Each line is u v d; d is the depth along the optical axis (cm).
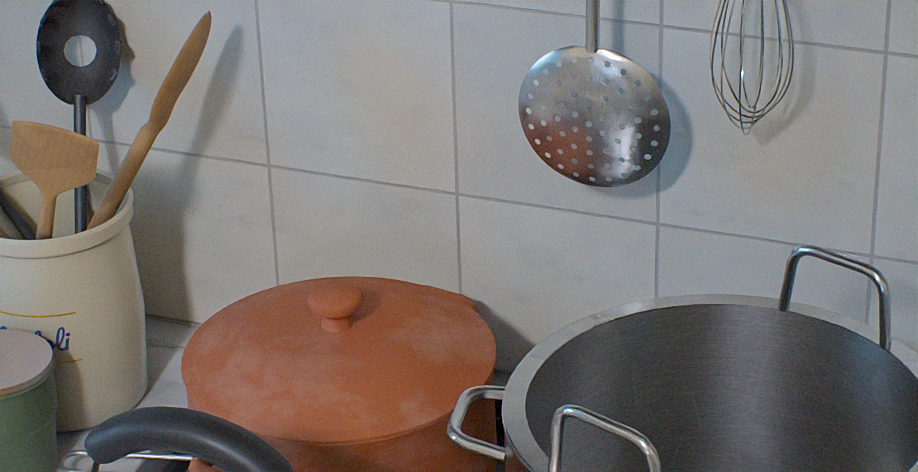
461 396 128.1
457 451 144.1
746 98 141.3
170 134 166.4
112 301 157.4
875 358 128.4
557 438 116.0
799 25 143.6
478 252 161.0
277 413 141.1
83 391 158.9
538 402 127.8
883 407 129.1
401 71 156.4
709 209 152.3
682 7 146.1
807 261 151.4
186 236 170.4
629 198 154.3
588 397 132.6
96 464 123.6
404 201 161.4
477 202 159.1
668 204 153.3
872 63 142.9
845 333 129.7
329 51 157.8
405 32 154.8
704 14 145.7
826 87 144.9
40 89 169.0
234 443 118.3
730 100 147.9
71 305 155.5
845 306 151.9
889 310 126.6
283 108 161.5
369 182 161.7
